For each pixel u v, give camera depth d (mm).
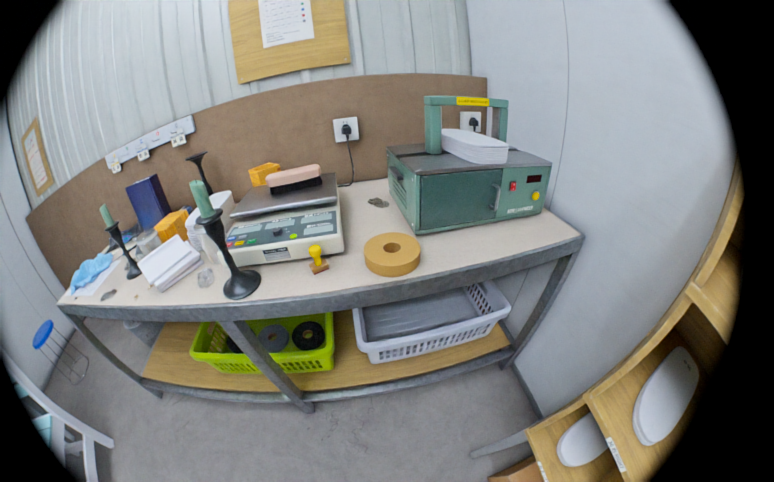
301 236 495
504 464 495
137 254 584
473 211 539
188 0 509
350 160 904
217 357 675
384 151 902
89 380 675
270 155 847
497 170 488
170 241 520
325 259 497
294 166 885
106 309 389
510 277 894
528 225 547
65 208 700
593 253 456
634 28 136
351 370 821
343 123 794
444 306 1039
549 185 607
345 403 857
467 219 549
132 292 447
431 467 566
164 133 695
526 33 471
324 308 443
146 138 682
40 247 736
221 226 387
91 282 480
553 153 558
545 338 659
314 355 696
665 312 202
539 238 492
